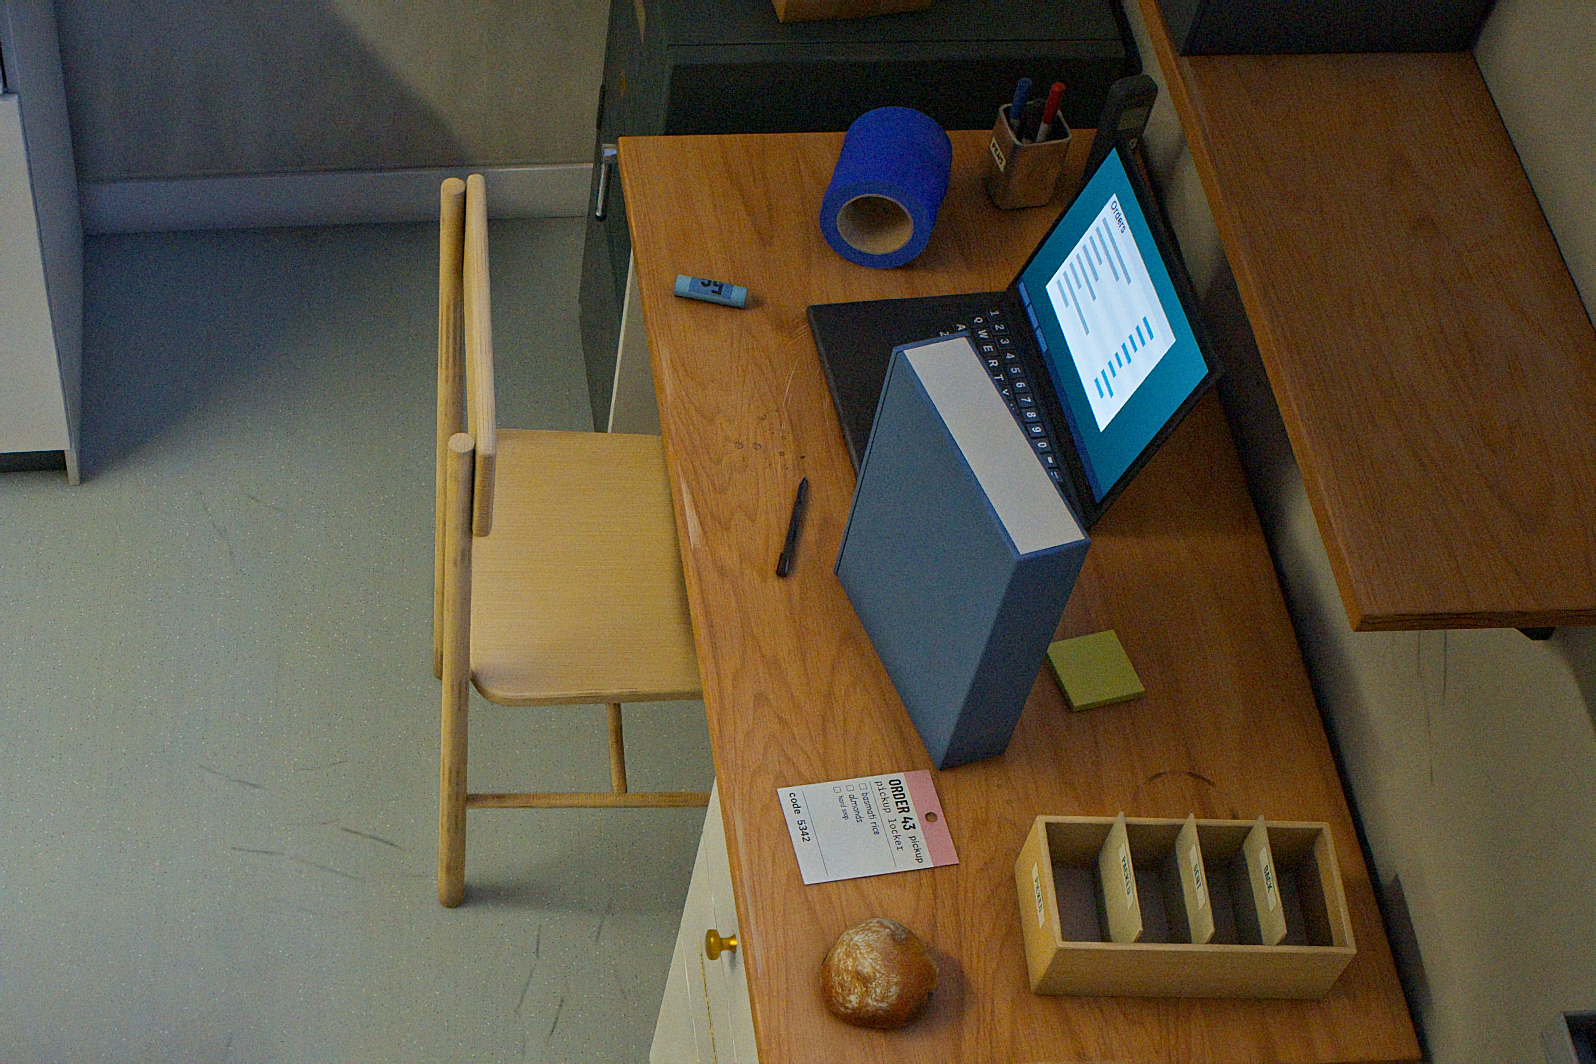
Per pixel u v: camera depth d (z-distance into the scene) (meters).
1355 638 2.147
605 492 2.685
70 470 3.255
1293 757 2.172
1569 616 1.583
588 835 3.004
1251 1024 2.035
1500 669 1.881
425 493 3.276
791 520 2.295
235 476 3.291
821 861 2.112
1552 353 1.691
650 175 2.540
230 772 3.050
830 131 2.640
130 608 3.179
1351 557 1.595
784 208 2.517
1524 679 1.844
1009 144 2.449
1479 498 1.622
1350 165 1.786
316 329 3.427
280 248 3.507
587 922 2.942
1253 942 2.029
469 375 2.343
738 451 2.348
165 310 3.446
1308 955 1.977
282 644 3.149
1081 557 1.914
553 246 3.510
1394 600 1.578
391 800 3.029
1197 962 1.992
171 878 2.973
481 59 3.280
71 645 3.149
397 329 3.427
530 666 2.566
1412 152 1.794
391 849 2.994
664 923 2.942
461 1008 2.884
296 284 3.471
